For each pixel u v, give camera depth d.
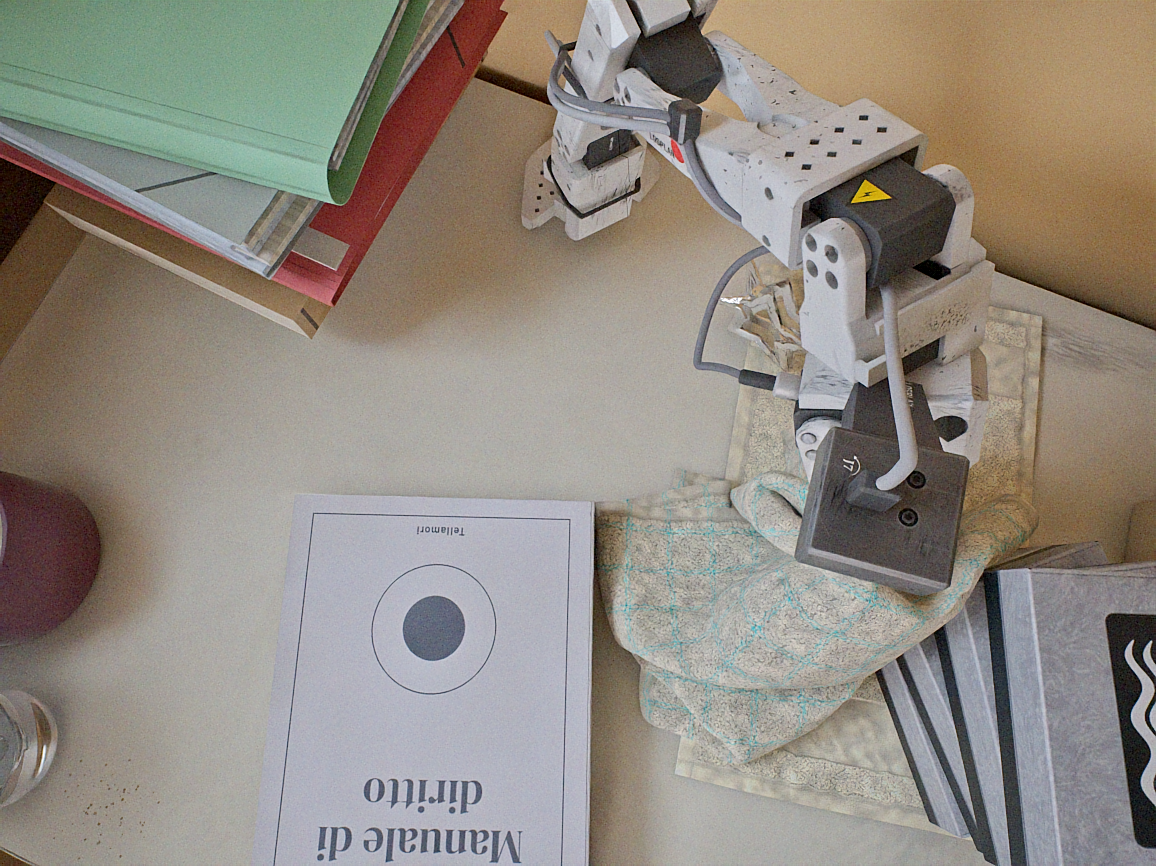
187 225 0.370
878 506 0.210
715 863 0.445
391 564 0.442
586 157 0.431
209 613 0.478
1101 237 0.495
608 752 0.460
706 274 0.543
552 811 0.409
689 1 0.303
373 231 0.431
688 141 0.271
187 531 0.491
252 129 0.331
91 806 0.448
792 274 0.539
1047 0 0.366
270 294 0.450
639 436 0.511
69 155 0.365
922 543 0.211
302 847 0.403
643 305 0.536
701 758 0.455
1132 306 0.544
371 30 0.348
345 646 0.430
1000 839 0.356
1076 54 0.386
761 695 0.437
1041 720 0.321
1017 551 0.469
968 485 0.501
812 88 0.477
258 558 0.487
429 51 0.428
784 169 0.235
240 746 0.458
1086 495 0.504
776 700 0.434
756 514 0.376
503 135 0.570
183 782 0.452
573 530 0.448
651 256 0.546
